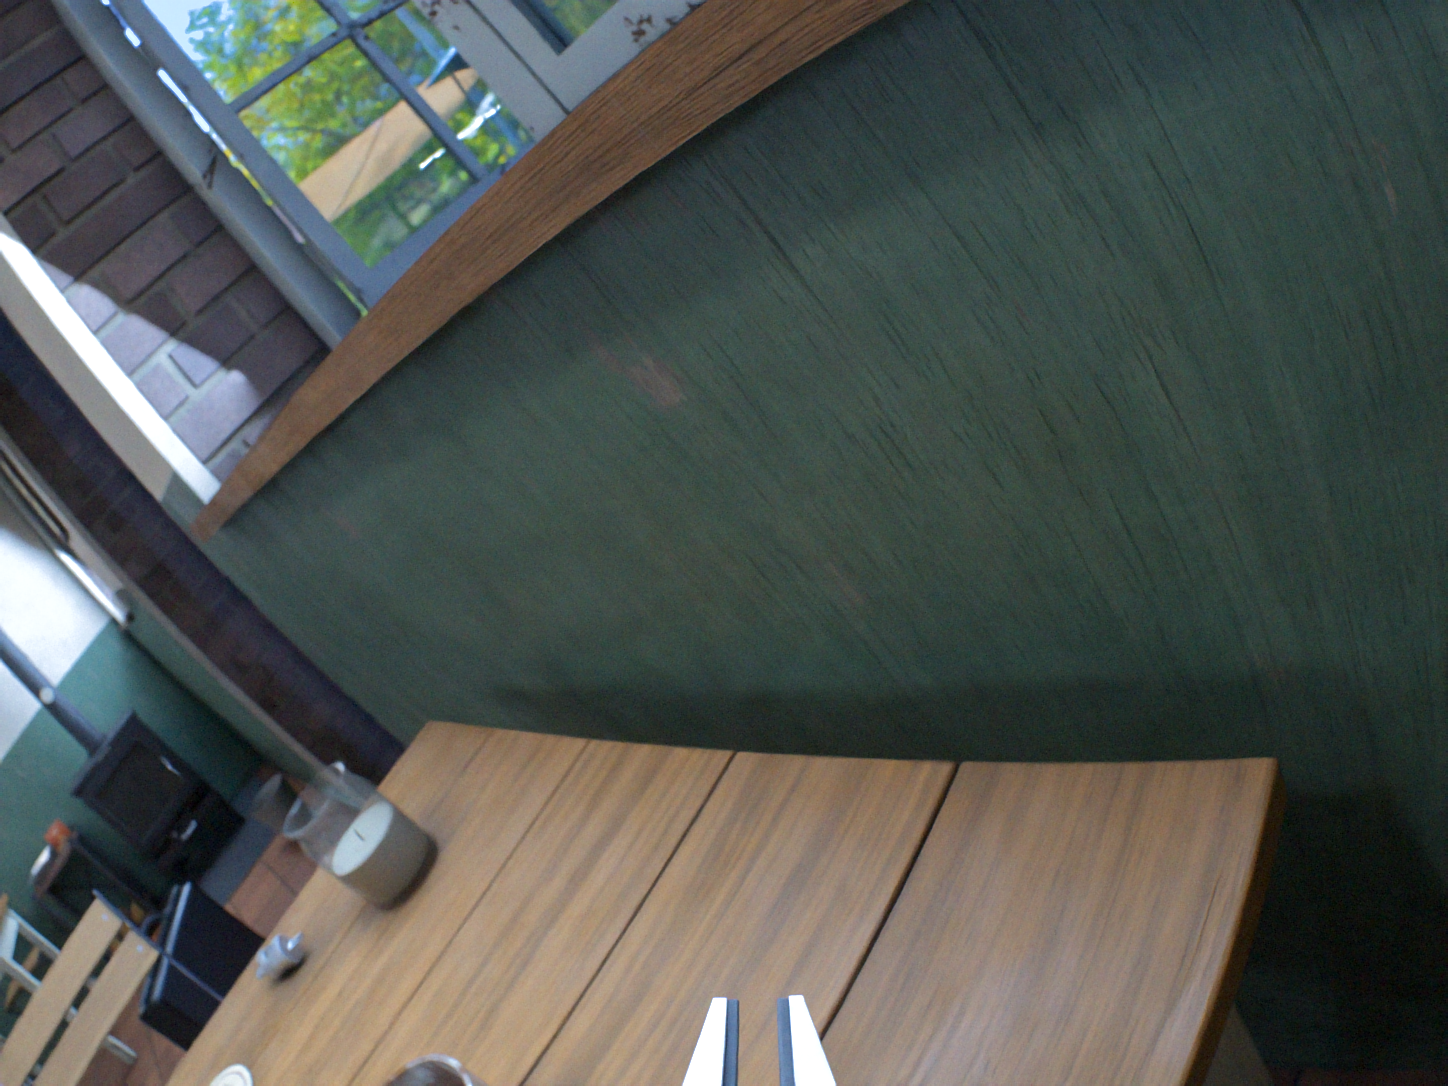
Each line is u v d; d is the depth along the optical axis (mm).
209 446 1001
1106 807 308
